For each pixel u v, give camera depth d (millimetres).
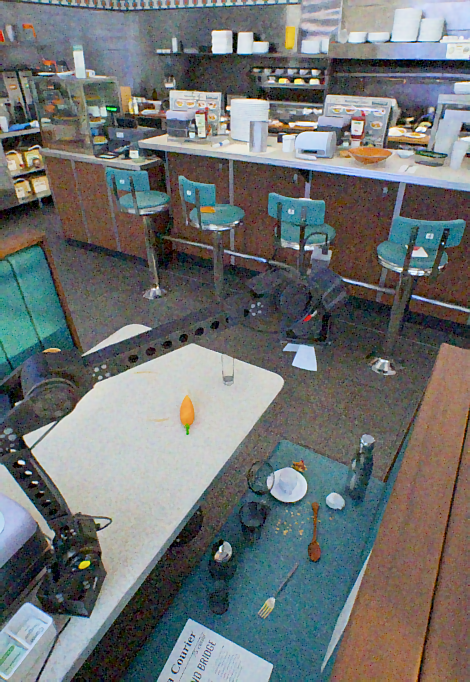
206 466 1135
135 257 3860
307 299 712
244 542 1258
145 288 3479
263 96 5515
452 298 2800
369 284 2856
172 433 1231
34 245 1744
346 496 1385
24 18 5005
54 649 792
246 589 1148
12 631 797
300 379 2567
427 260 2140
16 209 5194
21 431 563
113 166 3375
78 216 3930
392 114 2931
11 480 1097
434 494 724
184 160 3318
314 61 5201
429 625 566
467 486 737
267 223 3227
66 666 771
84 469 1126
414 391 2477
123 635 1456
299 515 1330
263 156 2701
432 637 551
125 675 999
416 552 642
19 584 819
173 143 3057
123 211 2943
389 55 4222
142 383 1412
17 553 791
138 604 1536
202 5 5536
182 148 2963
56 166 3740
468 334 2898
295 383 2537
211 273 3738
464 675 518
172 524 998
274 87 5307
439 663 528
